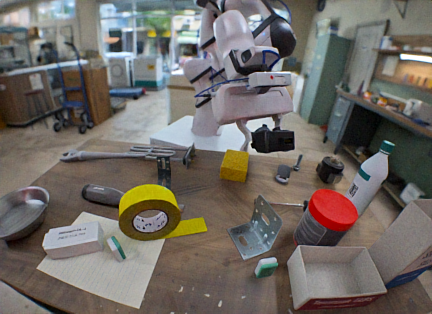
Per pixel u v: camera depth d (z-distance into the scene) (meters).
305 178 0.469
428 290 0.778
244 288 0.224
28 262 0.196
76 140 2.134
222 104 0.338
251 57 0.318
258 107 0.374
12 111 2.150
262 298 0.212
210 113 0.911
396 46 1.765
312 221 0.248
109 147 0.515
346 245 0.288
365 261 0.221
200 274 0.237
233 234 0.301
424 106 1.135
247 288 0.224
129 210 0.227
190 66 0.788
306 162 0.545
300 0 4.113
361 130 2.275
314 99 3.377
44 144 1.966
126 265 0.232
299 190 0.423
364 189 0.318
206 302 0.204
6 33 2.546
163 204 0.245
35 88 2.393
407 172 1.674
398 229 0.192
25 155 1.705
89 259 0.227
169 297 0.204
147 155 0.476
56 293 0.174
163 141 0.886
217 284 0.226
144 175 0.419
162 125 2.773
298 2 4.148
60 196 0.322
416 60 1.499
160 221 0.280
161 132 0.963
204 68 0.792
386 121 2.045
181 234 0.292
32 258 0.203
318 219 0.236
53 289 0.177
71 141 2.099
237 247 0.279
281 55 0.418
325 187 0.440
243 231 0.308
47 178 0.361
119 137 2.305
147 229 0.267
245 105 0.362
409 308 0.178
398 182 1.566
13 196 0.260
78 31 4.658
